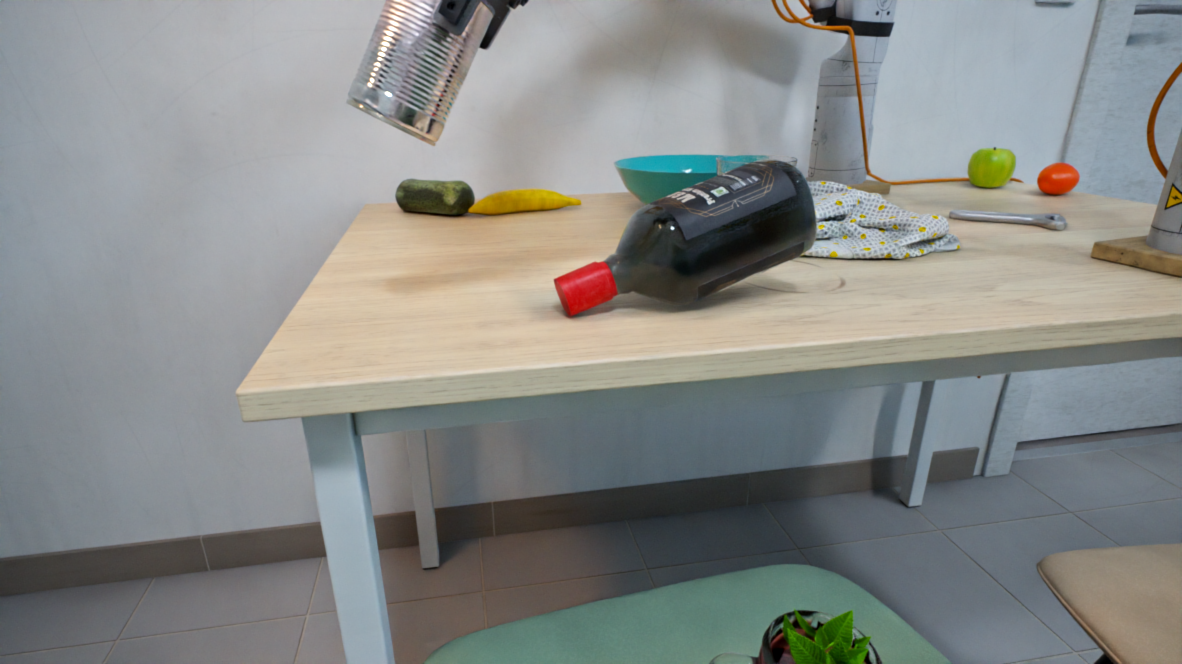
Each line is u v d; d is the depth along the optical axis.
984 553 1.347
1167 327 0.539
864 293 0.596
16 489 1.222
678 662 0.548
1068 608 0.607
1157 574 0.633
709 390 0.534
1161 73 1.424
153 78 1.022
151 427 1.222
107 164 1.054
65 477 1.229
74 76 1.004
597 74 1.129
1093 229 0.825
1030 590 1.248
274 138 1.081
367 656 0.561
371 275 0.686
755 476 1.487
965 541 1.383
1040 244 0.757
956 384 1.500
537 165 1.168
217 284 1.150
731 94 1.180
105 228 1.088
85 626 1.208
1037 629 1.160
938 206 0.992
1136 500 1.505
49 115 1.017
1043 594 1.238
